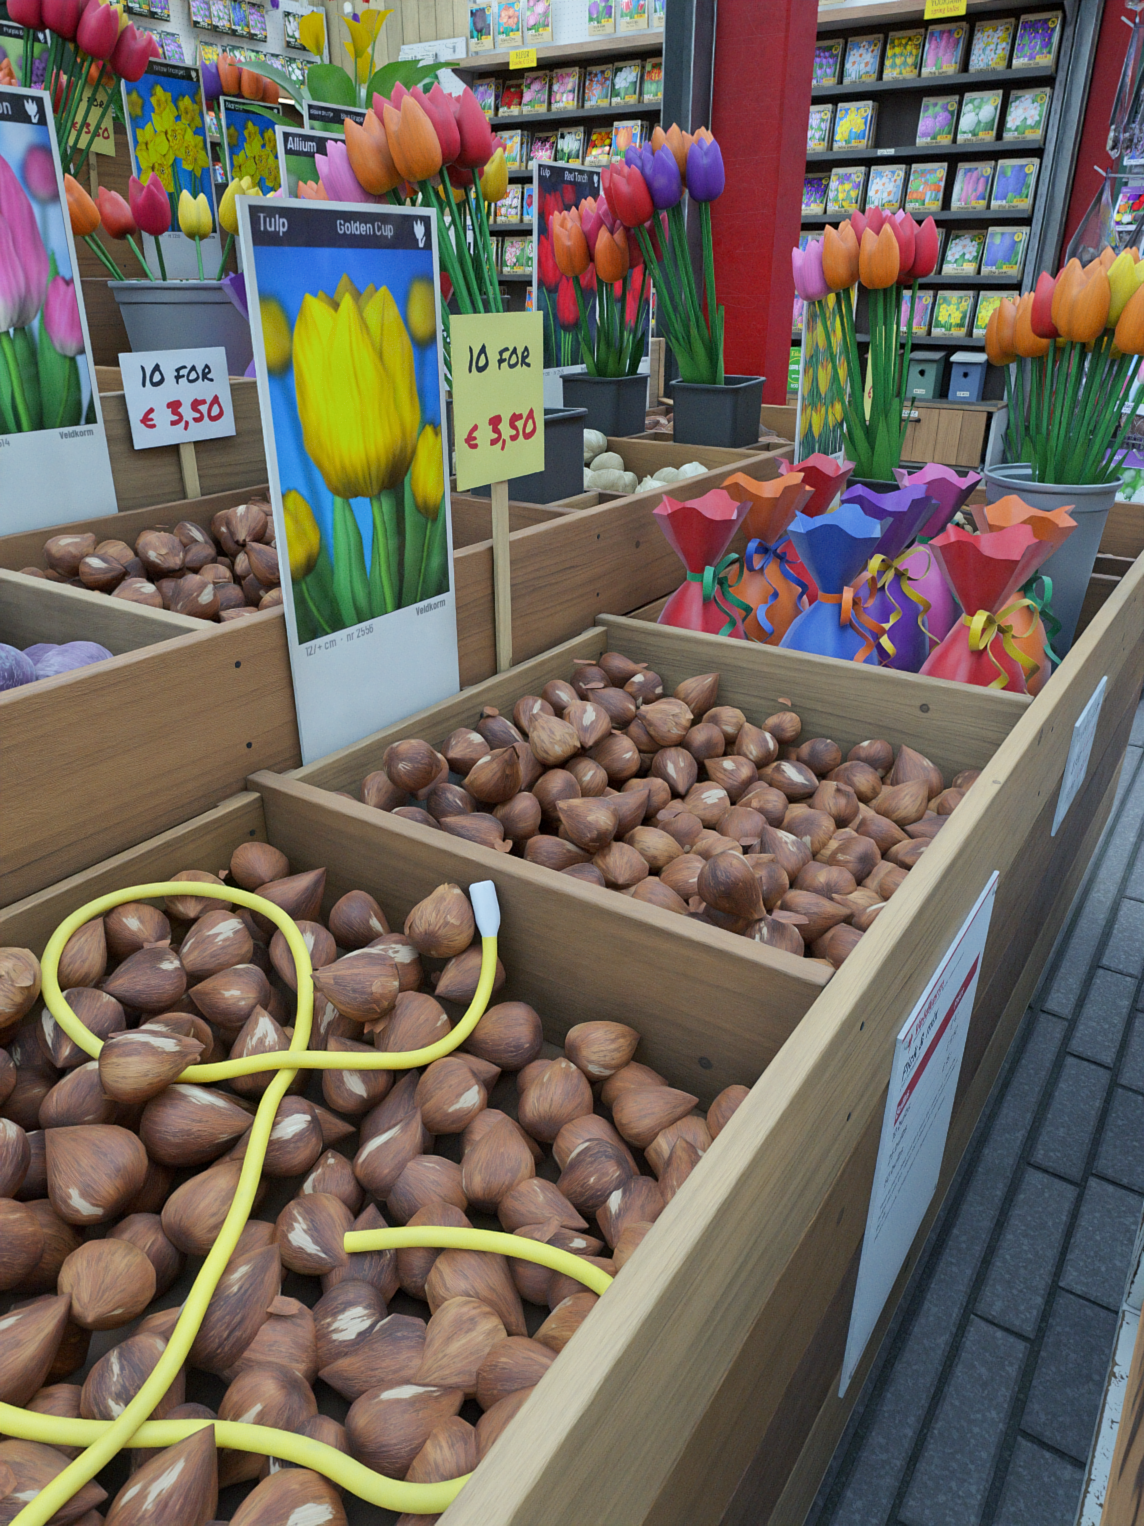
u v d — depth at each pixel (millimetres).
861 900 674
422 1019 535
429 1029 534
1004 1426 879
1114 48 4141
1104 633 950
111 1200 435
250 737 677
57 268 898
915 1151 704
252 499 1119
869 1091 539
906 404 4750
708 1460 437
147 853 610
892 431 1225
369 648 743
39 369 907
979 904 687
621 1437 334
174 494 1058
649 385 1767
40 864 573
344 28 6023
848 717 886
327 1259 432
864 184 4731
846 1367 679
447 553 790
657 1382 352
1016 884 845
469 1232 430
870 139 4645
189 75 1812
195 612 873
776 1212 434
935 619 1129
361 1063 497
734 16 1831
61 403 931
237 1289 401
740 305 2003
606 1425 319
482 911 570
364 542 714
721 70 1874
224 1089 569
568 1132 493
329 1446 354
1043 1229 1056
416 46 5791
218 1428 361
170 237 1859
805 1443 632
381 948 575
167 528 1042
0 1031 508
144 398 997
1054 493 990
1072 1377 915
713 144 1150
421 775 700
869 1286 675
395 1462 360
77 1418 372
